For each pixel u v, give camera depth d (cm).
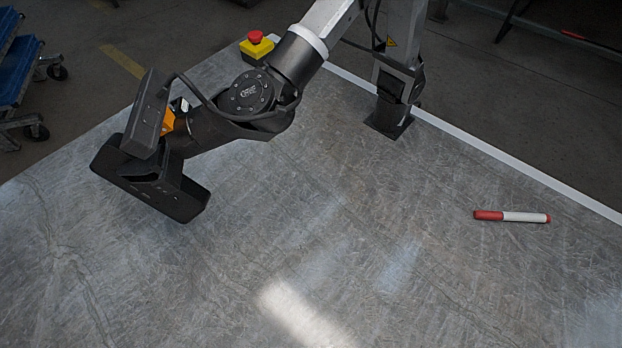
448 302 51.7
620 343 47.3
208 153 71.2
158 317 51.5
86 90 217.0
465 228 59.1
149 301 53.0
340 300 52.4
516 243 57.2
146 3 285.0
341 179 66.3
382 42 60.2
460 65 221.7
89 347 49.1
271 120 37.7
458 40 239.1
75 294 53.9
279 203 63.3
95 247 58.9
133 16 272.4
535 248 56.5
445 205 62.1
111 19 270.8
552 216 60.0
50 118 202.0
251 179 66.8
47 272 56.3
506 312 50.5
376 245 57.7
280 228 60.2
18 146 186.3
